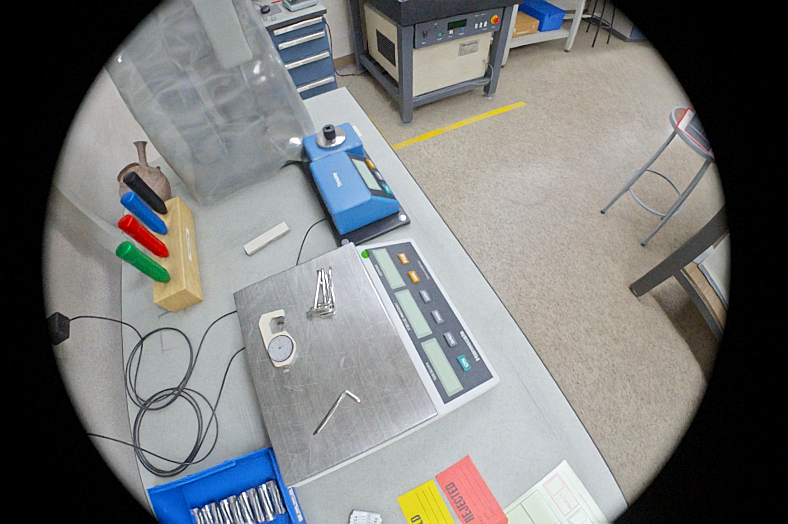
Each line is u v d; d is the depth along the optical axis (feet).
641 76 7.746
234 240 2.136
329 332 1.387
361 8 7.247
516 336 1.678
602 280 4.746
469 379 1.400
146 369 1.709
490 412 1.499
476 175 6.014
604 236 5.145
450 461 1.403
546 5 7.628
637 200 4.598
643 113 6.824
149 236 1.672
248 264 2.029
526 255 5.069
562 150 6.239
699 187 5.581
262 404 1.249
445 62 6.097
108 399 1.575
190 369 1.679
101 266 2.006
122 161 2.795
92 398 1.443
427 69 6.071
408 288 1.623
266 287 1.522
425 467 1.398
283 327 1.413
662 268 3.876
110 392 1.619
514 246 5.169
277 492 1.334
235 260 2.052
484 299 1.797
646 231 5.135
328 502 1.345
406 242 1.840
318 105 2.860
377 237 2.064
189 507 1.316
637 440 3.557
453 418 1.499
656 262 4.820
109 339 1.815
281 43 5.356
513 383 1.558
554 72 7.784
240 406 1.587
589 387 3.984
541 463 1.360
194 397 1.619
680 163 5.937
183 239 1.962
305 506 1.339
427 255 1.970
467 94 7.382
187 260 1.907
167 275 1.724
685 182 5.660
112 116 2.800
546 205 5.549
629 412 3.755
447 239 2.019
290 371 1.312
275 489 1.317
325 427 1.193
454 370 1.405
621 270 4.804
